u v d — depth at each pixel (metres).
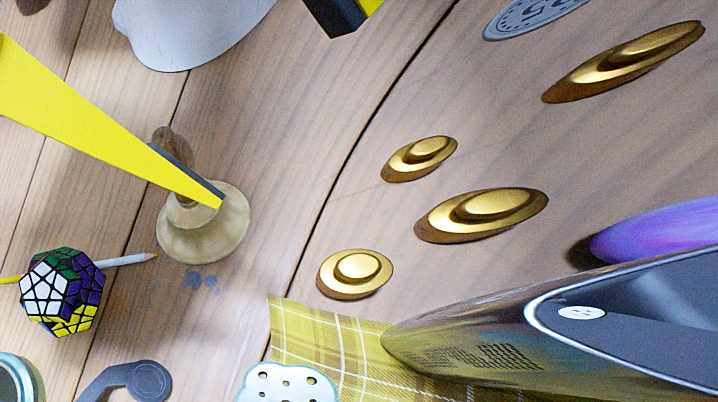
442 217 0.282
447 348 0.221
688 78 0.286
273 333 0.325
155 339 0.374
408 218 0.304
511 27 0.310
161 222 0.378
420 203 0.304
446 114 0.310
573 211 0.284
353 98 0.333
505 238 0.288
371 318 0.302
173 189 0.116
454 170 0.302
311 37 0.355
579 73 0.287
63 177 0.458
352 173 0.323
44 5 0.513
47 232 0.457
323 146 0.334
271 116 0.357
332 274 0.294
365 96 0.330
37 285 0.355
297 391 0.298
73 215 0.443
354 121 0.329
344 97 0.335
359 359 0.299
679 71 0.288
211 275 0.358
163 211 0.380
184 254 0.363
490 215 0.267
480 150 0.300
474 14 0.319
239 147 0.365
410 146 0.292
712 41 0.288
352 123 0.329
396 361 0.292
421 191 0.305
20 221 0.480
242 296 0.343
